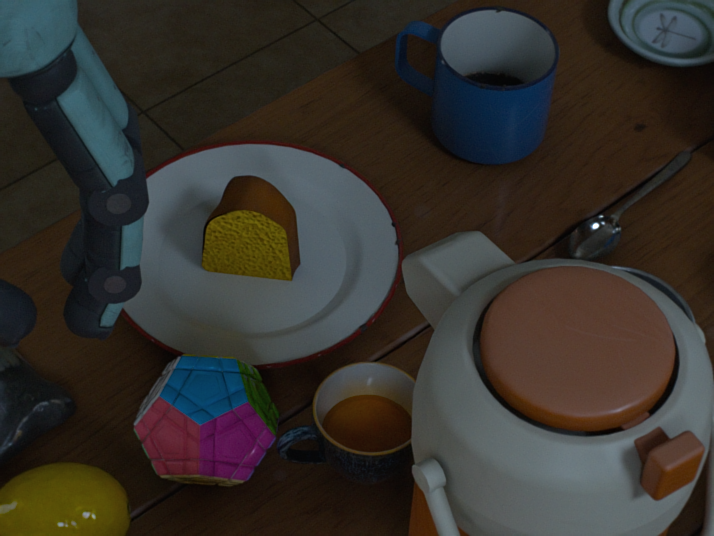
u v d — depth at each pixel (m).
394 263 1.064
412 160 1.141
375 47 1.211
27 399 0.976
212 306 1.050
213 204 1.104
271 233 1.031
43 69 0.578
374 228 1.084
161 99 2.256
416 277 0.760
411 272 0.763
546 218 1.111
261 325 1.042
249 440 0.933
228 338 1.026
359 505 0.966
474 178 1.132
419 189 1.124
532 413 0.667
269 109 1.168
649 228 1.108
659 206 1.121
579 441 0.663
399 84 1.188
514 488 0.672
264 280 1.065
